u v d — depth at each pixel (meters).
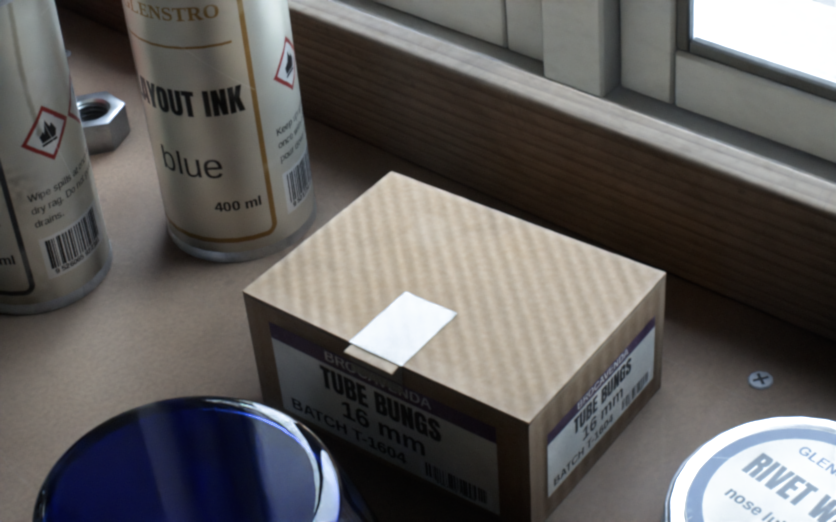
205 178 0.591
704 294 0.559
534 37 0.797
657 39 0.735
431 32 0.844
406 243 0.522
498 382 0.453
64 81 0.570
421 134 0.646
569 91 0.590
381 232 0.529
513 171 0.613
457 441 0.463
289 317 0.496
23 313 0.591
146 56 0.575
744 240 0.535
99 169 0.682
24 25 0.541
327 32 0.663
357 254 0.519
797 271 0.522
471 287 0.496
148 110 0.594
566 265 0.501
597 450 0.485
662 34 0.731
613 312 0.476
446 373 0.460
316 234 0.532
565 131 0.580
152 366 0.557
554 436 0.451
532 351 0.464
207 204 0.598
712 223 0.543
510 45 0.813
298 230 0.620
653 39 0.737
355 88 0.666
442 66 0.619
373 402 0.484
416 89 0.635
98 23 0.810
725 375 0.518
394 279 0.504
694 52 0.723
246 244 0.607
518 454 0.446
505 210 0.623
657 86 0.748
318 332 0.488
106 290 0.601
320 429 0.516
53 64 0.560
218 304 0.587
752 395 0.506
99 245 0.604
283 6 0.582
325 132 0.691
